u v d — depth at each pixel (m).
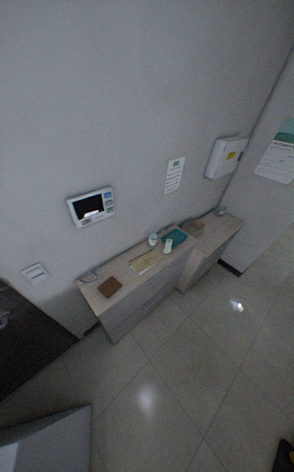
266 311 1.766
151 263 0.986
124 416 1.135
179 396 1.226
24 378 1.181
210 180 1.306
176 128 0.728
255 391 1.273
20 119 0.382
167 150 0.773
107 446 1.035
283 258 2.387
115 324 1.072
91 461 0.990
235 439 1.087
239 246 1.873
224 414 1.170
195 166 1.027
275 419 1.166
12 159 0.415
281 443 1.083
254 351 1.476
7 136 0.384
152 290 1.193
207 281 2.011
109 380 1.271
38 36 0.329
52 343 1.150
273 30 0.772
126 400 1.194
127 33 0.419
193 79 0.635
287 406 1.220
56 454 0.625
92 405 1.165
